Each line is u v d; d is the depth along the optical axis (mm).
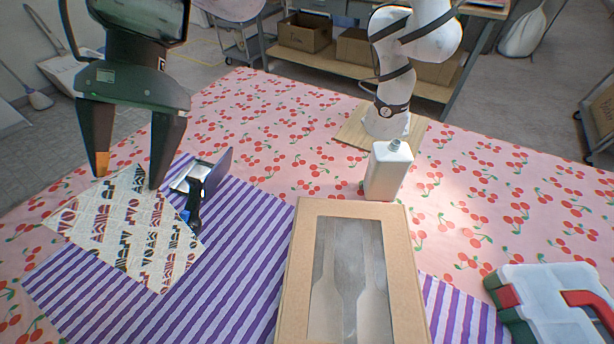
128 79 251
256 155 837
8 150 2020
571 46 3130
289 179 762
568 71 2690
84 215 243
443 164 789
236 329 497
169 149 271
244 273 572
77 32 2591
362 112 968
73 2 2472
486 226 638
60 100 2529
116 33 239
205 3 285
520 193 706
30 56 2369
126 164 823
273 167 797
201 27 3865
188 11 264
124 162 829
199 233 643
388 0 1620
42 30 2325
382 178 616
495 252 591
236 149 859
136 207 277
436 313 507
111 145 2029
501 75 2657
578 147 1885
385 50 670
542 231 625
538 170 762
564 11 4071
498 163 786
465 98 2371
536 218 650
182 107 264
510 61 2875
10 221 682
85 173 799
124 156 849
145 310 523
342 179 757
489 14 1390
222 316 513
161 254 296
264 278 563
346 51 2335
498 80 2587
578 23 3684
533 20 2666
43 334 497
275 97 1078
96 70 255
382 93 758
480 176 752
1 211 1508
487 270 564
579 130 2019
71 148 2017
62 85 2362
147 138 911
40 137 2125
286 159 820
